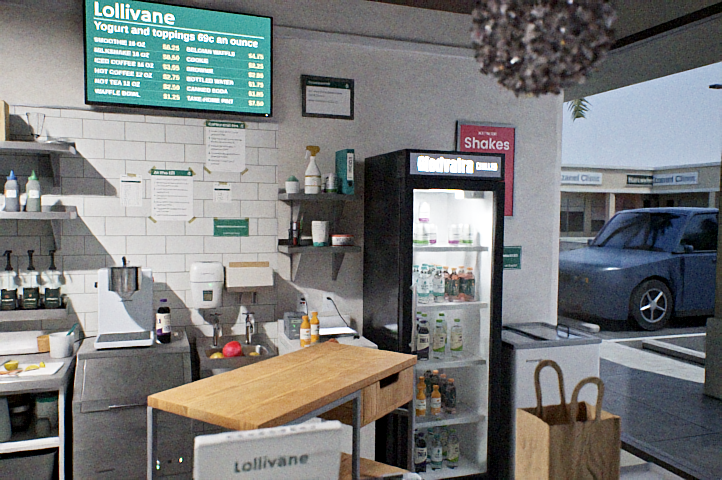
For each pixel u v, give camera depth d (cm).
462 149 387.7
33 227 307.0
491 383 329.8
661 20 323.0
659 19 324.2
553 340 349.6
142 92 315.5
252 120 341.2
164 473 274.1
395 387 248.3
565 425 140.8
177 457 275.6
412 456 264.7
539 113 407.2
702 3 299.7
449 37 381.3
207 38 325.2
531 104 404.7
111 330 303.6
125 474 268.4
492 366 329.2
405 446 313.2
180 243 331.7
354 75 361.1
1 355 290.5
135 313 307.1
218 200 337.3
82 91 311.6
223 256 340.0
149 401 203.1
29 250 300.9
